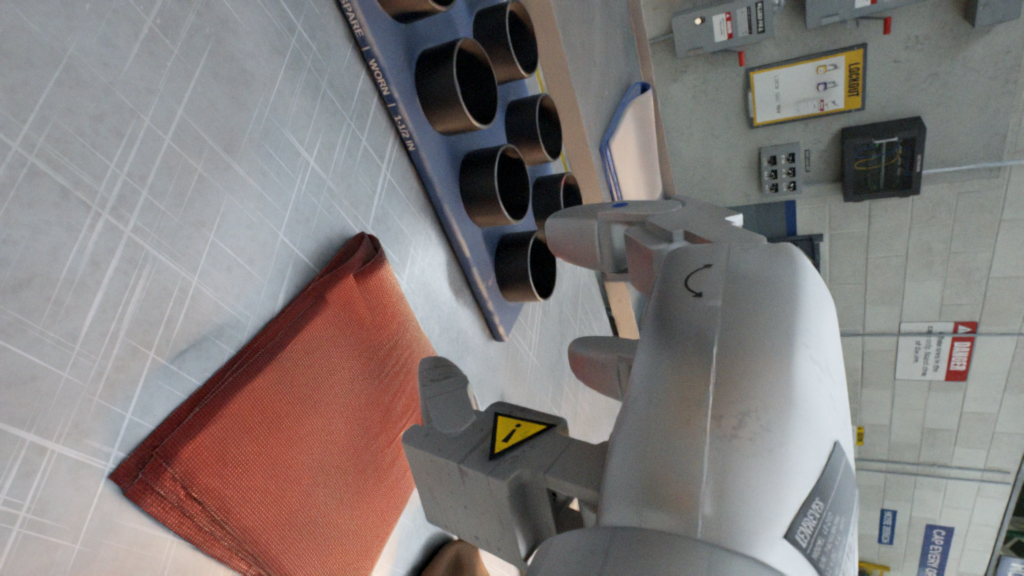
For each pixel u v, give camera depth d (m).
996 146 2.693
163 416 0.227
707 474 0.081
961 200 2.922
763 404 0.085
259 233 0.273
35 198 0.192
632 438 0.092
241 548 0.249
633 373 0.103
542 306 0.588
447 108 0.378
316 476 0.289
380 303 0.323
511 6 0.474
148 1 0.230
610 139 0.999
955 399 3.733
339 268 0.299
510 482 0.111
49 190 0.196
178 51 0.241
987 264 3.088
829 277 3.481
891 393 3.888
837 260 3.385
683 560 0.066
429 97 0.378
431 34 0.401
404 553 0.361
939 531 4.624
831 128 2.899
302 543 0.277
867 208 3.123
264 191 0.277
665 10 2.814
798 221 3.311
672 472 0.084
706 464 0.082
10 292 0.184
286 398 0.273
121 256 0.216
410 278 0.382
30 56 0.193
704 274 0.114
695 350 0.097
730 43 2.702
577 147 0.839
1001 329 3.303
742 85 2.915
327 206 0.316
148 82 0.229
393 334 0.336
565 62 0.762
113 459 0.209
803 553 0.072
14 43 0.189
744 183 3.256
